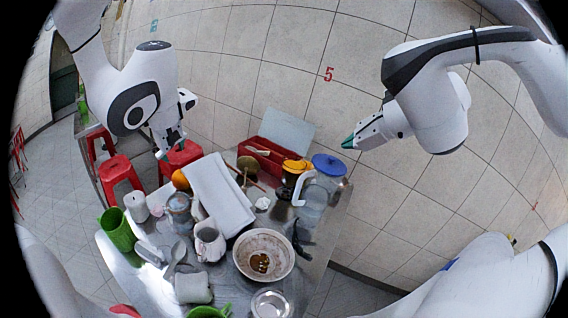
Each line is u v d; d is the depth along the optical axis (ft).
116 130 0.583
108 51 6.274
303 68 2.446
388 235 2.945
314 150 2.921
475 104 1.549
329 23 2.004
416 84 0.593
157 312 0.724
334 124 2.610
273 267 1.379
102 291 1.438
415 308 0.569
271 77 2.709
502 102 1.272
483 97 1.441
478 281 0.249
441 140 0.658
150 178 4.583
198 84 3.436
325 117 2.624
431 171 2.212
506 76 1.075
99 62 0.448
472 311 0.182
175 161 3.046
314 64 2.357
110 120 0.526
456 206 2.170
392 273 3.272
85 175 3.269
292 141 3.027
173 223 1.423
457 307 0.226
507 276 0.175
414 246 2.785
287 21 2.203
